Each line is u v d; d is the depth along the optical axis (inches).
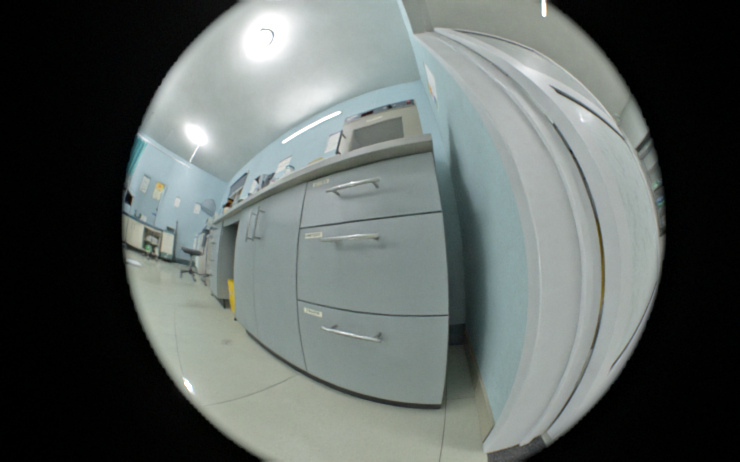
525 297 7.12
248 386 6.41
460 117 17.42
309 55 36.03
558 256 5.28
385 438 4.99
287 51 29.22
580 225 4.69
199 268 52.09
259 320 17.53
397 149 16.33
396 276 13.77
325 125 64.86
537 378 3.22
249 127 64.77
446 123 29.13
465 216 28.11
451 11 16.84
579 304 3.80
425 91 52.79
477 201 18.61
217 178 100.93
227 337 14.92
